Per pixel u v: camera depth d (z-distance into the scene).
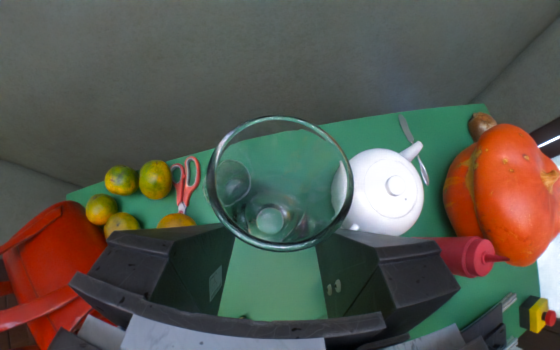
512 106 0.417
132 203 0.362
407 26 0.317
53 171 0.572
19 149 0.344
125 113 0.439
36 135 0.340
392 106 0.654
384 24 0.318
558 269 0.248
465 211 0.224
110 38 0.230
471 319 0.235
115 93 0.360
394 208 0.216
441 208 0.320
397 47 0.382
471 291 0.256
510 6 0.183
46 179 0.575
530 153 0.143
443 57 0.400
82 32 0.188
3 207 0.319
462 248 0.161
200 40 0.312
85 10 0.157
